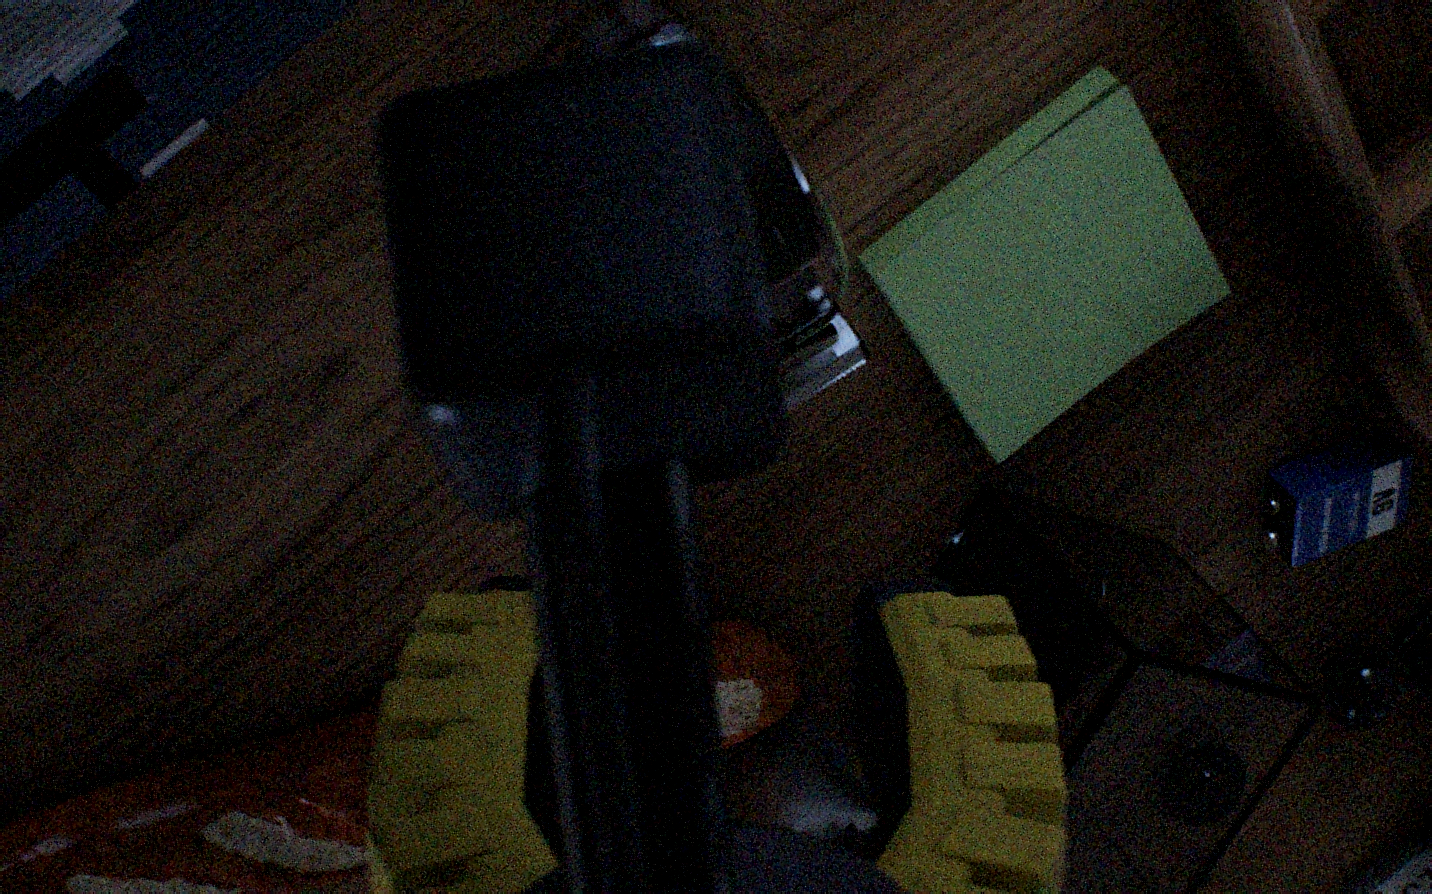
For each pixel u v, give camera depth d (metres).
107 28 1.215
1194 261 0.579
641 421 0.149
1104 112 0.543
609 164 0.147
